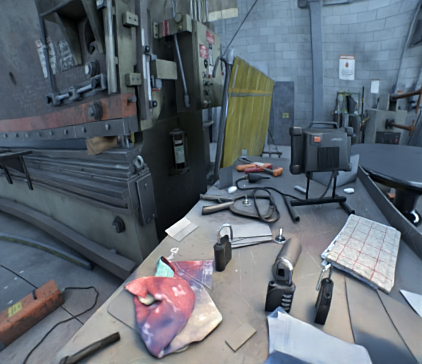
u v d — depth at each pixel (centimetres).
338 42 425.9
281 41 482.6
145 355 26.1
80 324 109.3
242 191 81.5
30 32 123.2
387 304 22.3
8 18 127.7
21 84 147.8
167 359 25.7
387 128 207.9
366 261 36.0
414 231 39.4
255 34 502.3
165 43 177.6
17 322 104.1
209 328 29.5
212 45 192.8
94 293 133.1
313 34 421.9
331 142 55.5
